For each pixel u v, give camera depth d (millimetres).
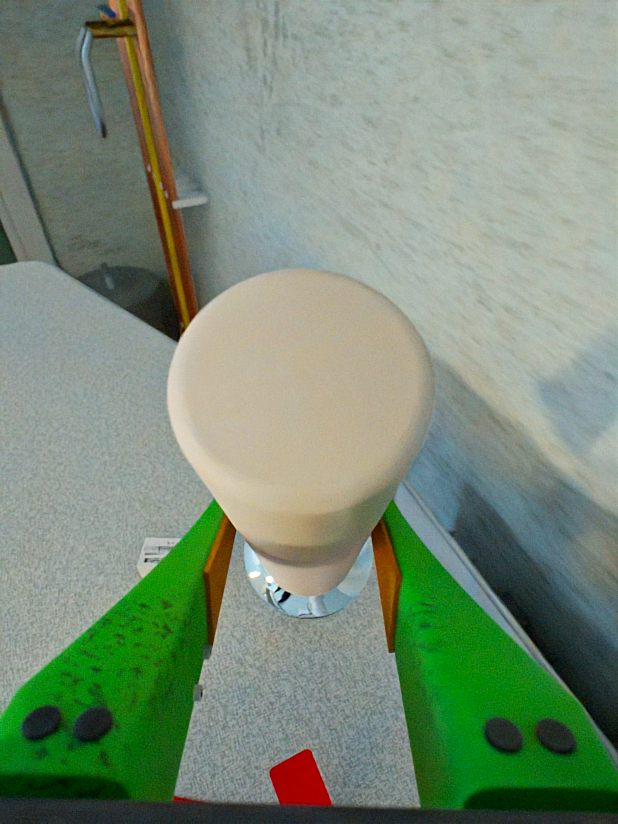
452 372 484
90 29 890
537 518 434
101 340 441
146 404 381
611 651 399
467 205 400
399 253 508
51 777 57
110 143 1462
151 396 387
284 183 723
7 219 1482
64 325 459
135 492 322
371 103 477
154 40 1179
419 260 480
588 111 289
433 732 71
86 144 1440
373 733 224
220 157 972
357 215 562
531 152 332
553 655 470
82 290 503
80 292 500
